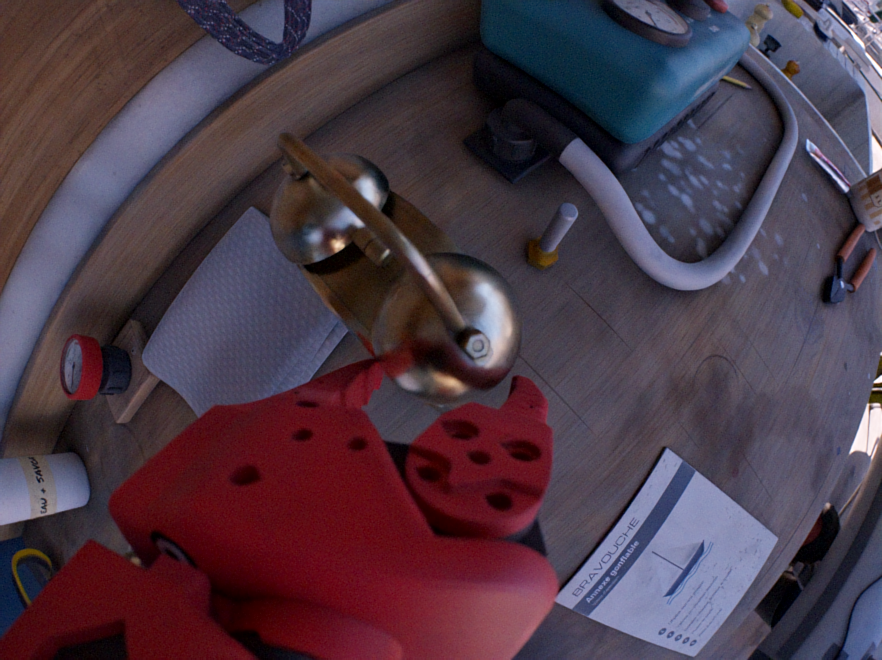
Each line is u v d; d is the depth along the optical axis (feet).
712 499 0.620
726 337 0.704
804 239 0.748
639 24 0.386
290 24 0.442
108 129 0.407
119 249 0.603
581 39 0.459
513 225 0.776
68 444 0.707
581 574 0.609
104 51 0.256
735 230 0.709
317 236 0.312
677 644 0.532
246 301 0.723
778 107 0.854
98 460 0.697
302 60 0.618
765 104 0.874
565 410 0.694
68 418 0.726
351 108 0.871
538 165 0.772
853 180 0.802
